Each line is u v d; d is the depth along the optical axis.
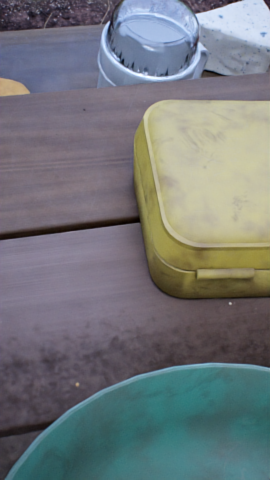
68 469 0.699
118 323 0.828
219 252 0.800
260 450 0.749
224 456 0.747
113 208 0.888
